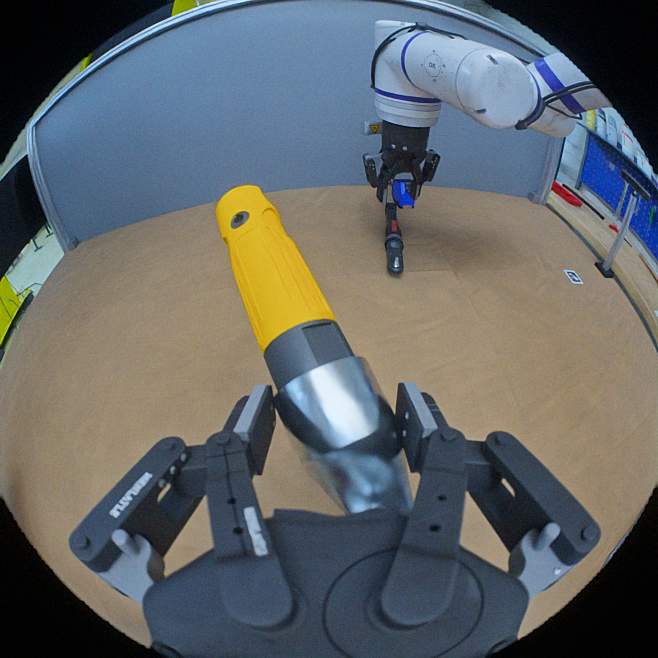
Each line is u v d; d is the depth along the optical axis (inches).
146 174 25.96
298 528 2.13
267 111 23.16
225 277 21.04
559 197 34.09
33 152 14.56
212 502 2.12
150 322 18.49
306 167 29.01
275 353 4.89
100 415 13.63
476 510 10.06
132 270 23.16
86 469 11.19
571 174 41.54
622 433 10.26
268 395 4.66
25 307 78.20
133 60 13.36
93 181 24.12
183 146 24.50
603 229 28.45
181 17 10.09
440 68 6.60
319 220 25.72
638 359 13.50
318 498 11.22
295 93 21.86
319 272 20.73
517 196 31.71
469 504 10.32
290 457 12.52
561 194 34.00
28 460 10.33
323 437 4.02
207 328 17.82
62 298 21.92
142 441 12.79
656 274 22.29
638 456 8.48
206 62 17.10
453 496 2.10
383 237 23.49
